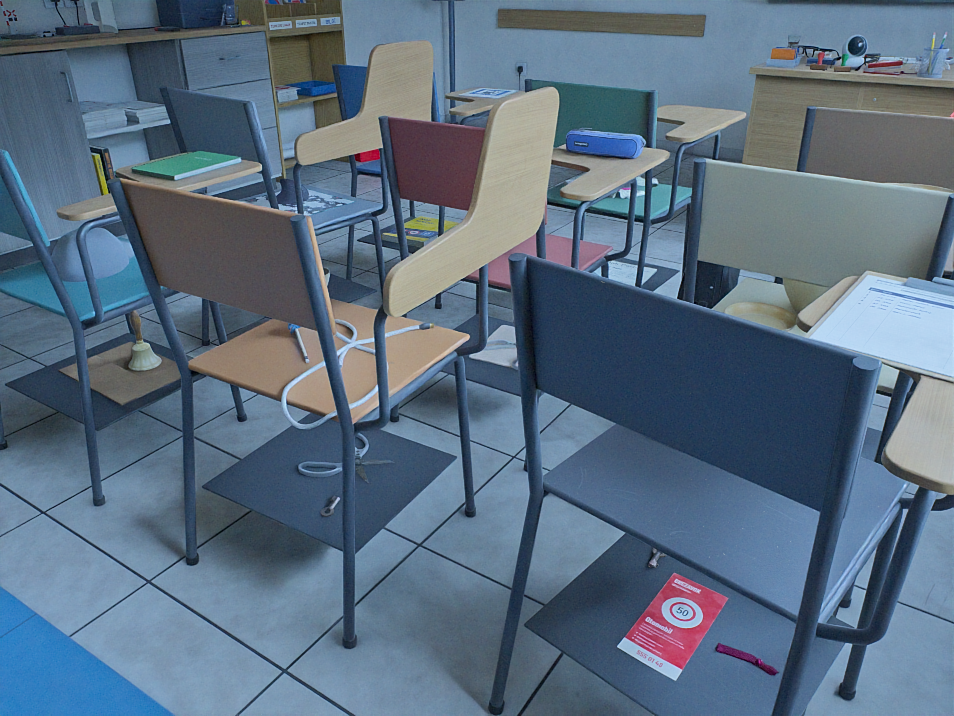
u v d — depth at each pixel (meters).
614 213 2.323
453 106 5.463
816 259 1.312
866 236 1.242
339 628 1.447
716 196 1.359
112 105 3.427
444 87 5.846
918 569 1.583
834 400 0.708
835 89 2.955
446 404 2.179
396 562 1.606
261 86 3.913
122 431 2.058
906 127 1.741
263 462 1.629
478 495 1.807
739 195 1.333
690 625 1.225
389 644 1.413
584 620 1.235
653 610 1.253
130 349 2.098
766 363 0.740
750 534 1.007
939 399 0.846
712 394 0.806
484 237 1.294
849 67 2.903
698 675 1.140
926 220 1.176
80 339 1.642
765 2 4.391
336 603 1.504
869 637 0.835
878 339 0.968
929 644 1.409
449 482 1.852
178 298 2.873
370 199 4.065
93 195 3.316
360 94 2.620
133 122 3.495
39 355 2.459
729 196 1.345
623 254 1.959
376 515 1.472
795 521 1.030
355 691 1.322
